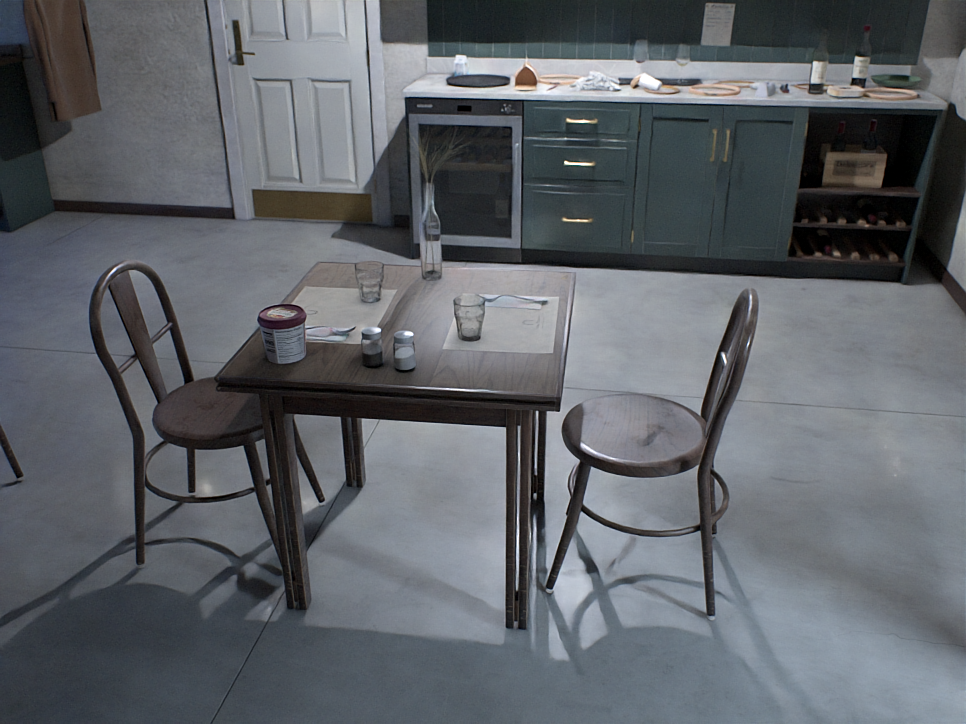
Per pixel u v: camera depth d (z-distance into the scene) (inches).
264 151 218.82
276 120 214.67
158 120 219.28
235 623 95.32
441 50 200.33
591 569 102.97
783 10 185.39
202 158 221.60
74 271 193.09
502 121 181.72
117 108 219.73
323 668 89.48
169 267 195.01
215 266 195.42
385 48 202.78
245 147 218.66
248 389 82.01
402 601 98.28
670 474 89.97
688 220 184.34
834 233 198.62
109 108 220.08
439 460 124.11
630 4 189.77
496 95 179.58
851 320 166.94
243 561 104.62
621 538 108.13
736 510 113.15
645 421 97.57
